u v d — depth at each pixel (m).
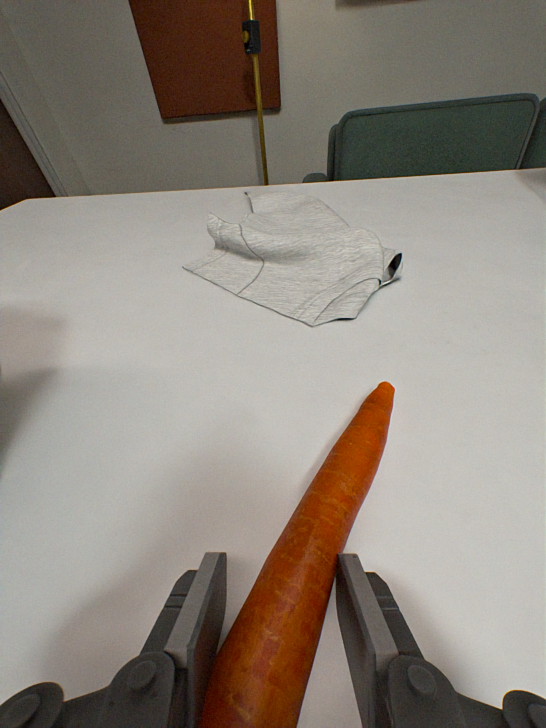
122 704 0.052
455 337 0.192
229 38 1.213
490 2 1.116
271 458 0.142
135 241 0.358
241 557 0.113
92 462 0.148
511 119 0.935
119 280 0.288
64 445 0.156
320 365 0.184
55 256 0.343
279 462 0.140
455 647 0.092
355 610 0.073
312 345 0.198
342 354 0.189
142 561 0.115
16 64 1.319
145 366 0.196
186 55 1.261
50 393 0.185
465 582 0.103
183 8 1.168
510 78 1.251
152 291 0.267
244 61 1.257
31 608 0.108
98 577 0.113
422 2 1.130
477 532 0.113
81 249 0.353
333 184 0.466
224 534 0.120
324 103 1.363
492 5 1.121
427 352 0.184
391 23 1.174
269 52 1.230
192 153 1.556
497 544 0.110
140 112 1.454
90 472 0.144
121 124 1.496
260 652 0.076
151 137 1.523
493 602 0.099
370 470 0.117
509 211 0.333
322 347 0.195
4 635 0.103
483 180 0.419
